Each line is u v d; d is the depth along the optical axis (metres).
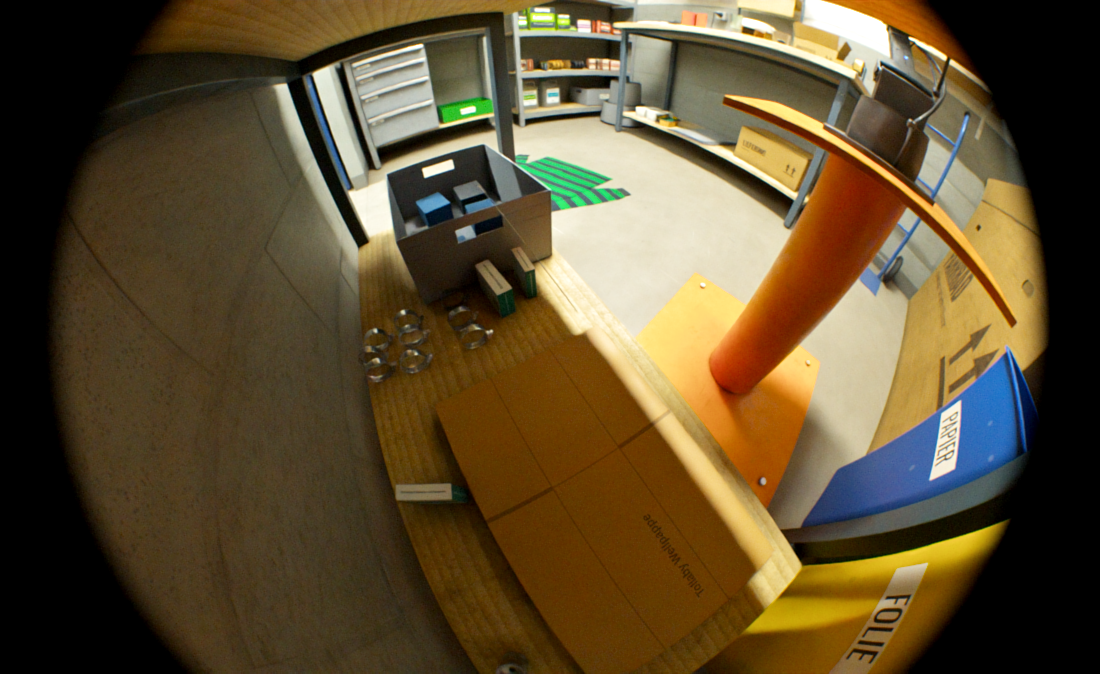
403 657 0.160
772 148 1.078
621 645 0.202
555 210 1.167
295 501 0.194
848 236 0.259
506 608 0.257
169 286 0.110
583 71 1.857
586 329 0.522
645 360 0.479
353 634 0.136
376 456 0.441
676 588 0.242
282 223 0.367
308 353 0.359
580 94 2.159
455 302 0.573
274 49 0.166
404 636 0.192
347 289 0.651
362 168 1.444
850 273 0.288
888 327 0.740
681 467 0.342
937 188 0.407
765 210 1.248
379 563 0.264
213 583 0.054
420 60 1.262
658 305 0.837
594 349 0.463
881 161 0.155
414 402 0.442
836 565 0.208
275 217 0.346
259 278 0.272
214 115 0.152
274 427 0.218
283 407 0.250
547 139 1.819
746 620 0.205
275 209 0.346
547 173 1.402
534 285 0.548
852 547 0.166
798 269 0.364
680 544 0.278
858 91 0.550
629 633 0.212
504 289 0.499
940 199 0.457
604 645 0.204
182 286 0.128
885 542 0.119
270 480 0.175
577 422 0.391
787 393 0.620
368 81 1.217
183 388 0.110
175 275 0.119
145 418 0.062
